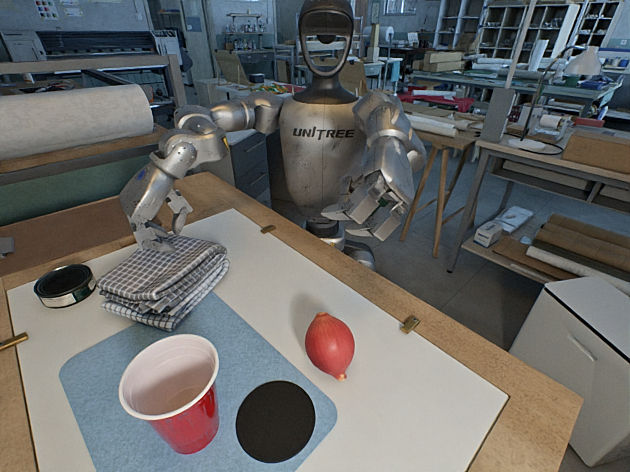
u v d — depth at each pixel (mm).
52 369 455
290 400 417
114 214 817
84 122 944
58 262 657
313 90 706
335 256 685
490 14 5387
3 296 574
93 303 563
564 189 1474
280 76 5205
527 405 420
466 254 2121
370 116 451
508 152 1439
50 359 469
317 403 416
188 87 7491
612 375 979
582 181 1454
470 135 1743
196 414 321
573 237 1814
